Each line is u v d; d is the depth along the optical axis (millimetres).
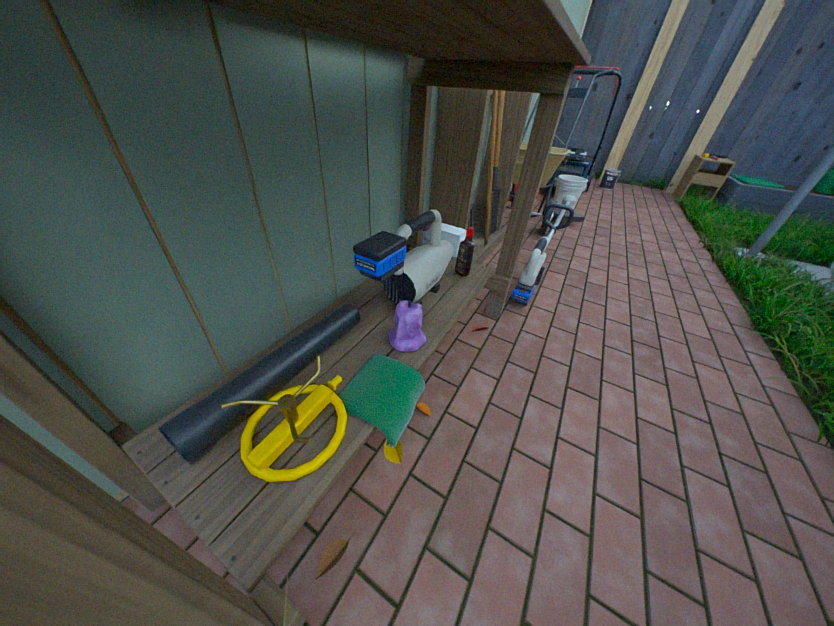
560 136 3743
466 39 531
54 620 124
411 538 596
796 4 2472
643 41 3004
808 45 2535
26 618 115
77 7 365
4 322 400
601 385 959
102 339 498
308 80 665
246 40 531
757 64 2716
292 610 370
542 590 545
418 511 635
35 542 109
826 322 1250
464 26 429
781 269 1680
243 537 411
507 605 526
